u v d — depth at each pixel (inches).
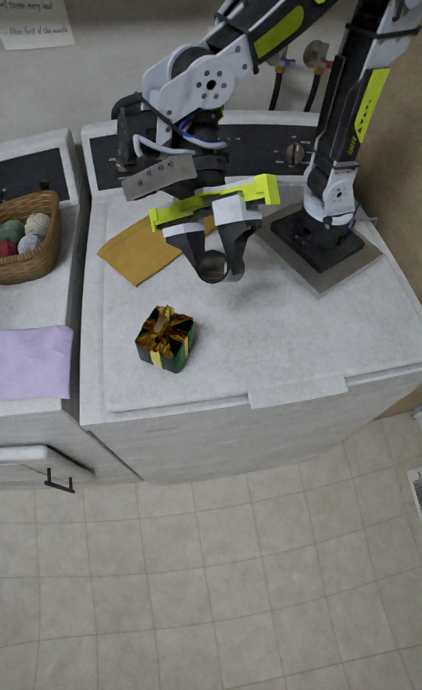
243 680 36.15
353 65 12.87
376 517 47.06
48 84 23.90
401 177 25.81
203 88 10.94
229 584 42.94
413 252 26.70
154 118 12.11
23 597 40.72
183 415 20.05
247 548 45.75
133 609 40.79
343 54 13.11
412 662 37.05
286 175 30.55
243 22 10.23
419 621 39.10
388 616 39.46
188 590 42.50
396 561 43.21
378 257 23.77
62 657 37.20
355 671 36.54
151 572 43.83
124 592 42.07
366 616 39.57
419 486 48.94
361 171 31.86
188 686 35.85
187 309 21.85
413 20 11.41
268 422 25.26
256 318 21.51
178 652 37.82
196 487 50.64
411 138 23.30
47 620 39.34
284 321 21.41
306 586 42.30
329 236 21.99
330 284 22.16
